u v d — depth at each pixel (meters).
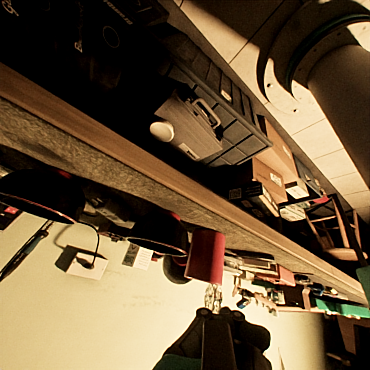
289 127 0.937
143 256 0.408
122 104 0.623
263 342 0.108
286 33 0.586
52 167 0.245
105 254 0.629
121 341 0.559
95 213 0.445
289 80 0.660
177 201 0.256
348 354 1.490
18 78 0.158
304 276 0.519
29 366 0.428
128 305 0.611
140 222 0.264
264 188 0.733
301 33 0.578
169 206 0.282
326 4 0.512
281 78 0.705
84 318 0.525
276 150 0.807
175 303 0.719
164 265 0.450
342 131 0.397
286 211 1.315
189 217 0.307
